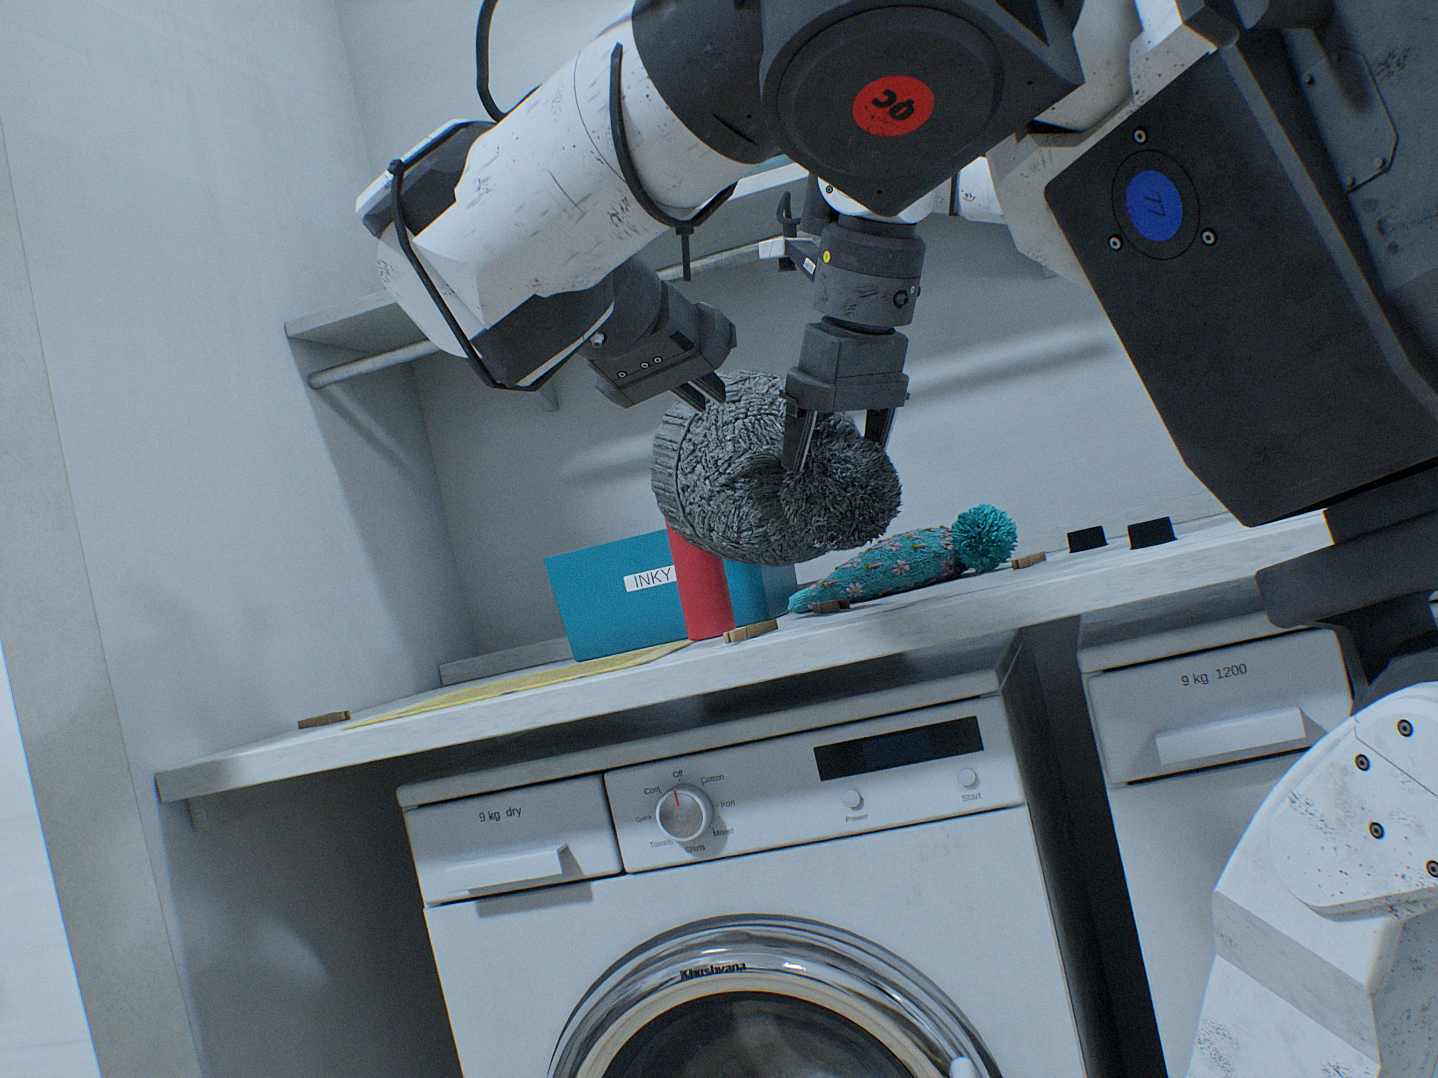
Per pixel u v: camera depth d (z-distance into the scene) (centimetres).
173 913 130.3
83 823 115.2
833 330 116.7
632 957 131.8
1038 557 142.5
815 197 116.0
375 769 171.3
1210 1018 73.7
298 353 176.2
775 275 192.0
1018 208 64.2
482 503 204.6
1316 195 50.7
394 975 164.2
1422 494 55.8
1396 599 65.2
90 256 140.4
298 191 185.3
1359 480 55.6
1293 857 61.3
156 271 150.9
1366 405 52.7
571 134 59.8
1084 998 135.2
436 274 71.0
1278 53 51.9
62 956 110.5
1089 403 181.5
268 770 128.6
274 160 180.9
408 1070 162.0
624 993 126.5
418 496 199.2
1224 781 116.4
